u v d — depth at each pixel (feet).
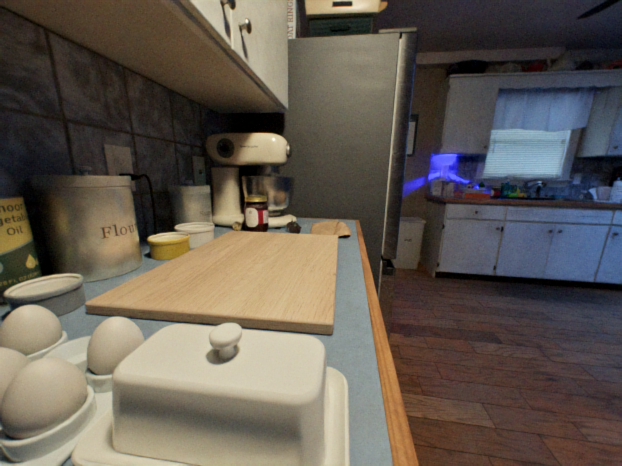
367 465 0.551
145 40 1.640
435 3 6.200
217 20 1.545
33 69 1.449
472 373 4.603
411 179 10.026
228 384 0.508
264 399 0.485
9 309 1.140
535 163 9.336
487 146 8.451
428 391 4.196
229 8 1.684
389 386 0.759
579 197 8.661
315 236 2.375
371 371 0.818
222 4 1.576
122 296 1.157
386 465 0.552
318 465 0.509
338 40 3.355
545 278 8.199
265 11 2.355
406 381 4.394
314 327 0.993
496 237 8.124
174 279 1.353
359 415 0.666
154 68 2.077
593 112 8.518
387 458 0.566
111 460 0.530
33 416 0.524
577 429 3.604
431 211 9.548
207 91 2.631
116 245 1.490
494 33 7.425
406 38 3.242
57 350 0.796
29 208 1.461
